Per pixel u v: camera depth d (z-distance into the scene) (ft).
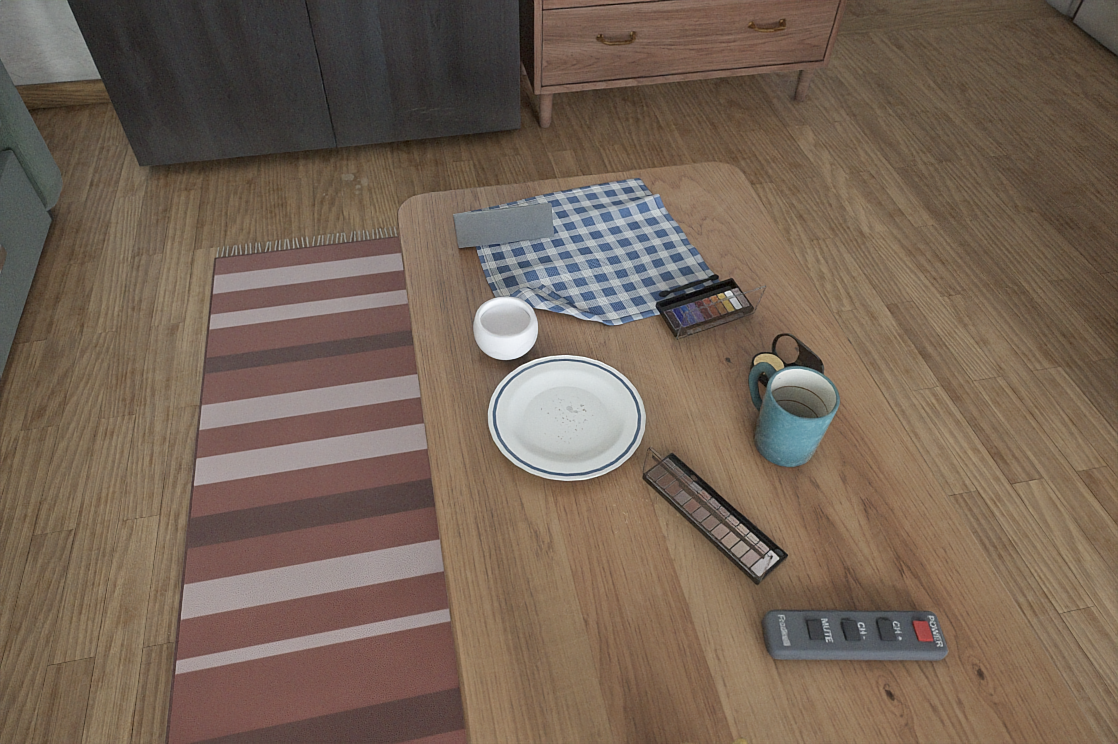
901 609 2.678
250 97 6.436
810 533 2.864
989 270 6.179
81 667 4.022
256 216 6.447
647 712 2.440
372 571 4.379
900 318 5.808
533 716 2.426
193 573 4.351
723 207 4.126
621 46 6.864
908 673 2.535
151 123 6.422
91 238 6.225
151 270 5.994
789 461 3.010
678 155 7.139
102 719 3.858
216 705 3.892
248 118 6.564
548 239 3.923
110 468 4.815
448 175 6.869
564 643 2.578
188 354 5.440
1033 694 2.499
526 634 2.596
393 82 6.598
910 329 5.735
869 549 2.826
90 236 6.241
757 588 2.719
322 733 3.816
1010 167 7.114
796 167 7.050
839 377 3.363
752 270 3.804
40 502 4.650
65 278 5.917
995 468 4.941
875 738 2.403
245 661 4.038
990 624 2.649
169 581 4.338
